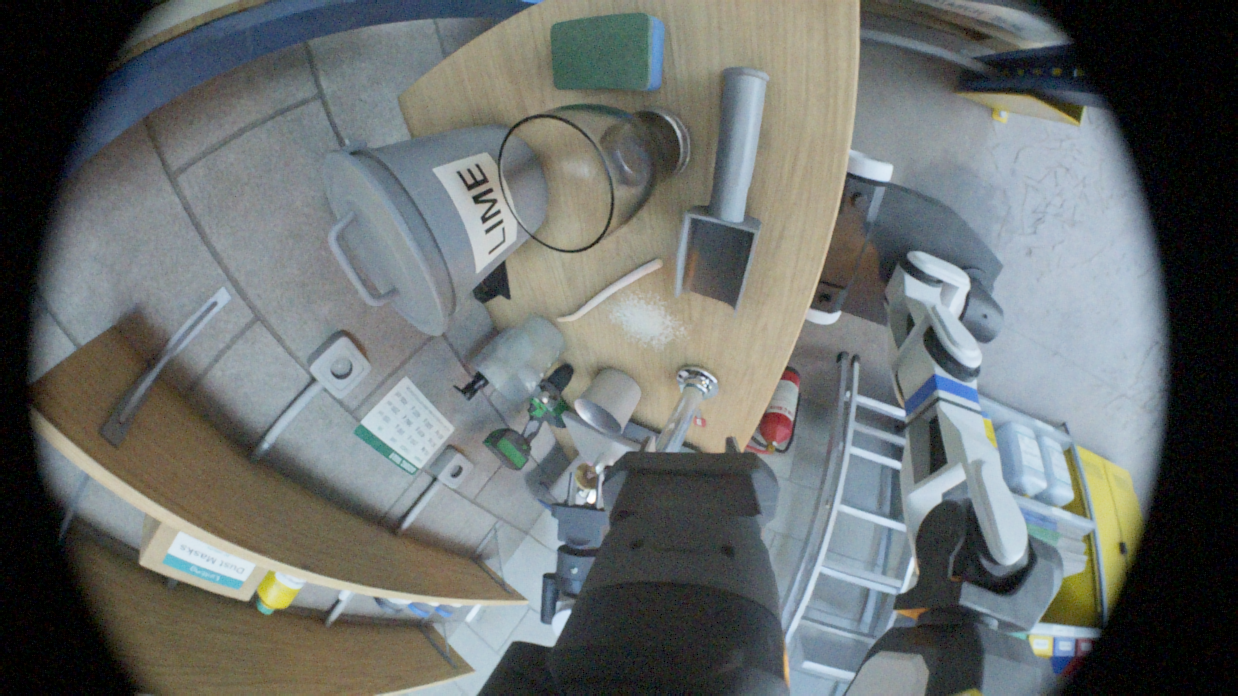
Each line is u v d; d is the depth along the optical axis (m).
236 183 0.179
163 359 0.113
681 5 0.127
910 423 0.350
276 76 0.152
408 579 0.407
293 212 0.270
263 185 0.216
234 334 0.237
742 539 0.097
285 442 0.332
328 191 0.217
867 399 0.890
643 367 0.487
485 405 0.755
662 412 0.553
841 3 0.071
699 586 0.074
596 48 0.163
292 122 0.210
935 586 0.156
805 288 0.247
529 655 0.077
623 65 0.166
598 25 0.146
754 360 0.346
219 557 0.133
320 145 0.263
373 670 0.348
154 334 0.122
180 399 0.162
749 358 0.348
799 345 1.198
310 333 0.349
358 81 0.258
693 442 0.569
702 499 0.143
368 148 0.179
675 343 0.406
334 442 0.417
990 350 0.572
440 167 0.212
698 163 0.225
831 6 0.077
